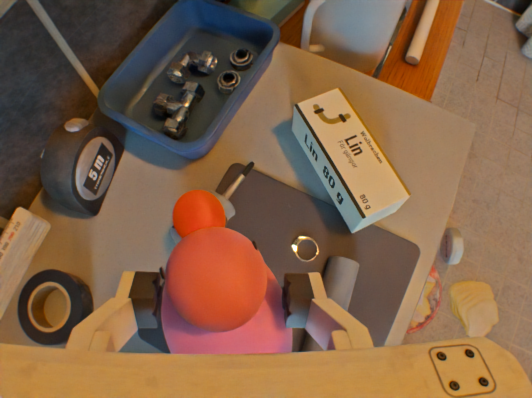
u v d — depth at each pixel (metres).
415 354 0.109
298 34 0.449
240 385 0.096
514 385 0.099
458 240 1.048
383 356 0.108
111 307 0.125
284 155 0.328
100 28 0.304
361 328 0.127
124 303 0.128
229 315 0.121
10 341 0.275
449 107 1.329
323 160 0.289
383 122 0.338
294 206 0.310
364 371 0.103
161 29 0.334
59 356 0.096
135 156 0.329
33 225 0.285
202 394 0.093
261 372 0.100
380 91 0.350
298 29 0.452
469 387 0.099
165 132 0.315
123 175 0.323
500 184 1.226
